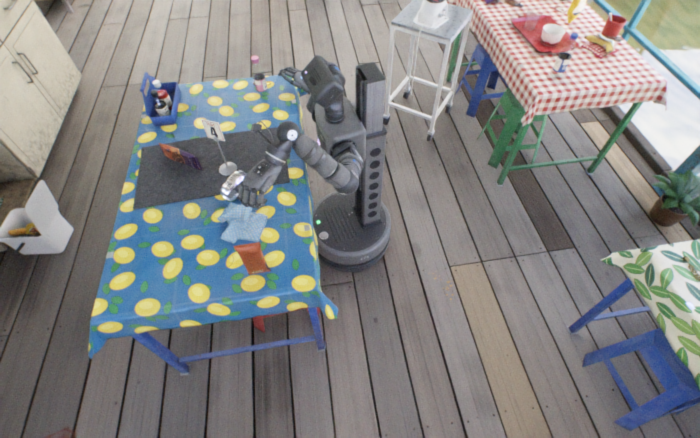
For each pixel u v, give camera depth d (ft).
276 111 6.037
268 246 4.598
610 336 6.489
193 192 5.043
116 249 4.546
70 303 6.691
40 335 6.363
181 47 11.367
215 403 5.808
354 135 4.850
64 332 6.395
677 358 4.837
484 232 7.673
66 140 9.028
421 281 7.064
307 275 4.383
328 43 11.587
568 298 6.879
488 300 6.837
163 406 5.776
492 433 5.628
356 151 4.793
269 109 6.062
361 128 4.880
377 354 6.260
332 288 6.922
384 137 5.312
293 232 4.721
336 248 6.577
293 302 4.420
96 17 12.298
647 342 5.075
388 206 8.019
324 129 4.872
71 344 6.282
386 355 6.253
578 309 6.770
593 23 7.757
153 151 5.475
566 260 7.334
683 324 4.273
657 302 4.579
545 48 7.167
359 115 5.148
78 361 6.128
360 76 4.677
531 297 6.884
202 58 11.045
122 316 4.073
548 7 8.116
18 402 5.777
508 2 8.210
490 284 7.058
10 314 6.568
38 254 7.251
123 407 5.758
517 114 7.721
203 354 5.736
